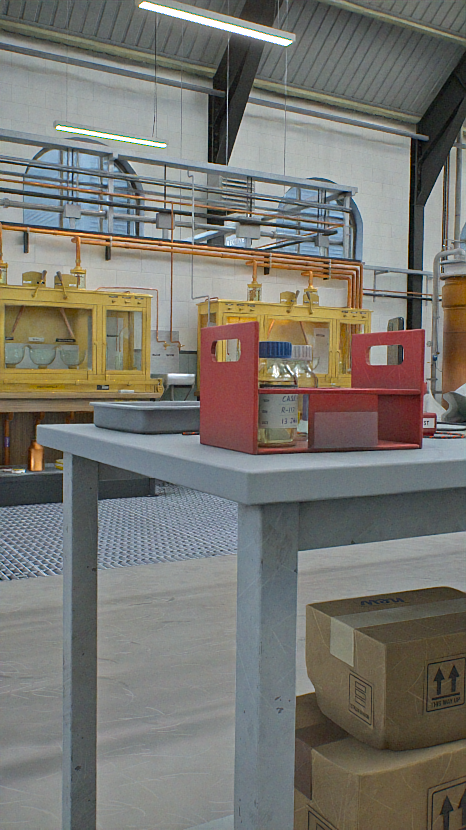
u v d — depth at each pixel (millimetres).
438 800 824
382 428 869
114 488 5886
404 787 798
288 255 7177
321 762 817
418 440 813
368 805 776
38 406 5560
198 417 996
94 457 912
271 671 661
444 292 12451
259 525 651
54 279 5694
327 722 895
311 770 833
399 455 744
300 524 675
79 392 5809
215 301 6394
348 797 783
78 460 1088
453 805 835
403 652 816
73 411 5992
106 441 878
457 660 851
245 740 675
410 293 13524
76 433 973
